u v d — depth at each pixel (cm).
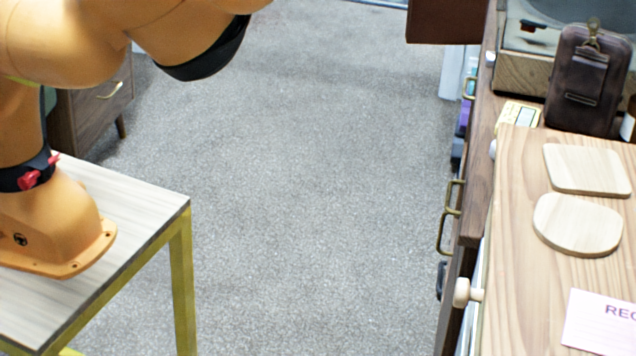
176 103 279.7
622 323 69.2
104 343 186.6
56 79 82.2
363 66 311.1
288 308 200.7
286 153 258.0
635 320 69.6
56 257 111.7
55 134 216.9
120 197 127.6
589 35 125.7
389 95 293.4
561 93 132.4
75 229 112.3
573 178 86.7
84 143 223.9
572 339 67.4
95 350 184.5
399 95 293.9
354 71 307.2
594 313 70.1
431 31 100.4
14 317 104.3
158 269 209.3
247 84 293.8
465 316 109.5
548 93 134.3
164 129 265.4
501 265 75.3
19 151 107.9
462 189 201.7
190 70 84.3
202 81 293.7
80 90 215.5
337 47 323.5
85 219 114.0
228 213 230.7
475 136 133.2
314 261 215.9
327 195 240.8
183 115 273.4
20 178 107.2
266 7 352.4
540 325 69.0
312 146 262.3
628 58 124.6
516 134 95.2
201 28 80.9
